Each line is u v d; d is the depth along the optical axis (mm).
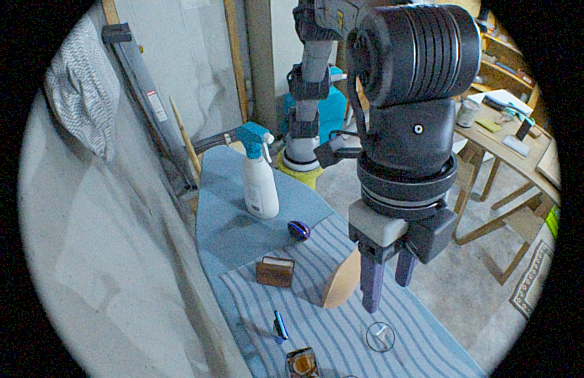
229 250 565
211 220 624
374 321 455
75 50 205
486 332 1159
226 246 572
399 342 426
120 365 175
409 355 409
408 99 127
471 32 100
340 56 2078
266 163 524
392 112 132
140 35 1505
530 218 1047
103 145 253
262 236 590
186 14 1579
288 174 771
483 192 1760
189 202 1821
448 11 103
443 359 398
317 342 432
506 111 1396
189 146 1036
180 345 350
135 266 338
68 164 256
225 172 746
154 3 1417
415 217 158
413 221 164
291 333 444
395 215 162
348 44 157
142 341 240
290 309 474
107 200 346
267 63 1854
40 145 198
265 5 1523
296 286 506
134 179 614
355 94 135
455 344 415
